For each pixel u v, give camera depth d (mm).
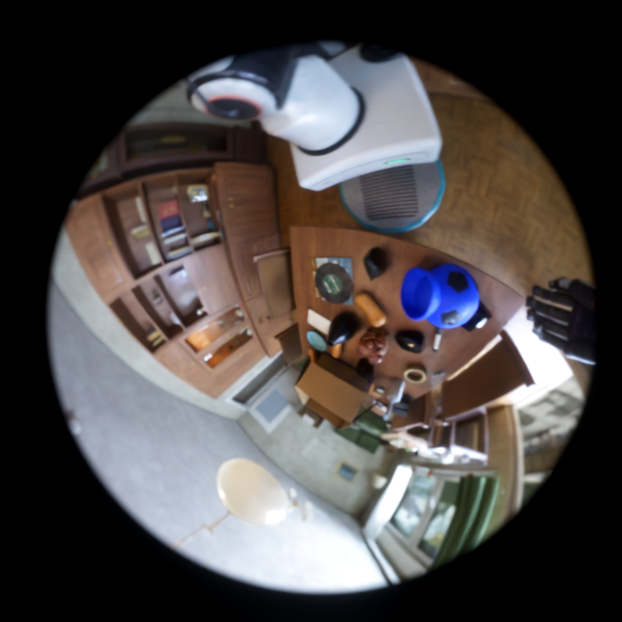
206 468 655
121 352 497
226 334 1493
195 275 929
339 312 569
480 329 238
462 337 288
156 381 924
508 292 147
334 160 150
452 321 190
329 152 141
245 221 1010
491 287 179
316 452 2376
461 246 549
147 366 809
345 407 527
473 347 270
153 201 402
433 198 387
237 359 1797
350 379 665
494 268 443
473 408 234
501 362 196
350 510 1176
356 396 537
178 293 1029
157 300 729
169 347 864
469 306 159
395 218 568
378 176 468
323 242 427
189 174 450
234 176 666
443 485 602
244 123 480
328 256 449
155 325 708
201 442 975
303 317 760
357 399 529
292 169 857
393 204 527
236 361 1790
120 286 341
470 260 547
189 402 1445
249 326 1797
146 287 678
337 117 70
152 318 695
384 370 590
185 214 739
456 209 446
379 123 72
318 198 950
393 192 485
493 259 425
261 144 703
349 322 481
